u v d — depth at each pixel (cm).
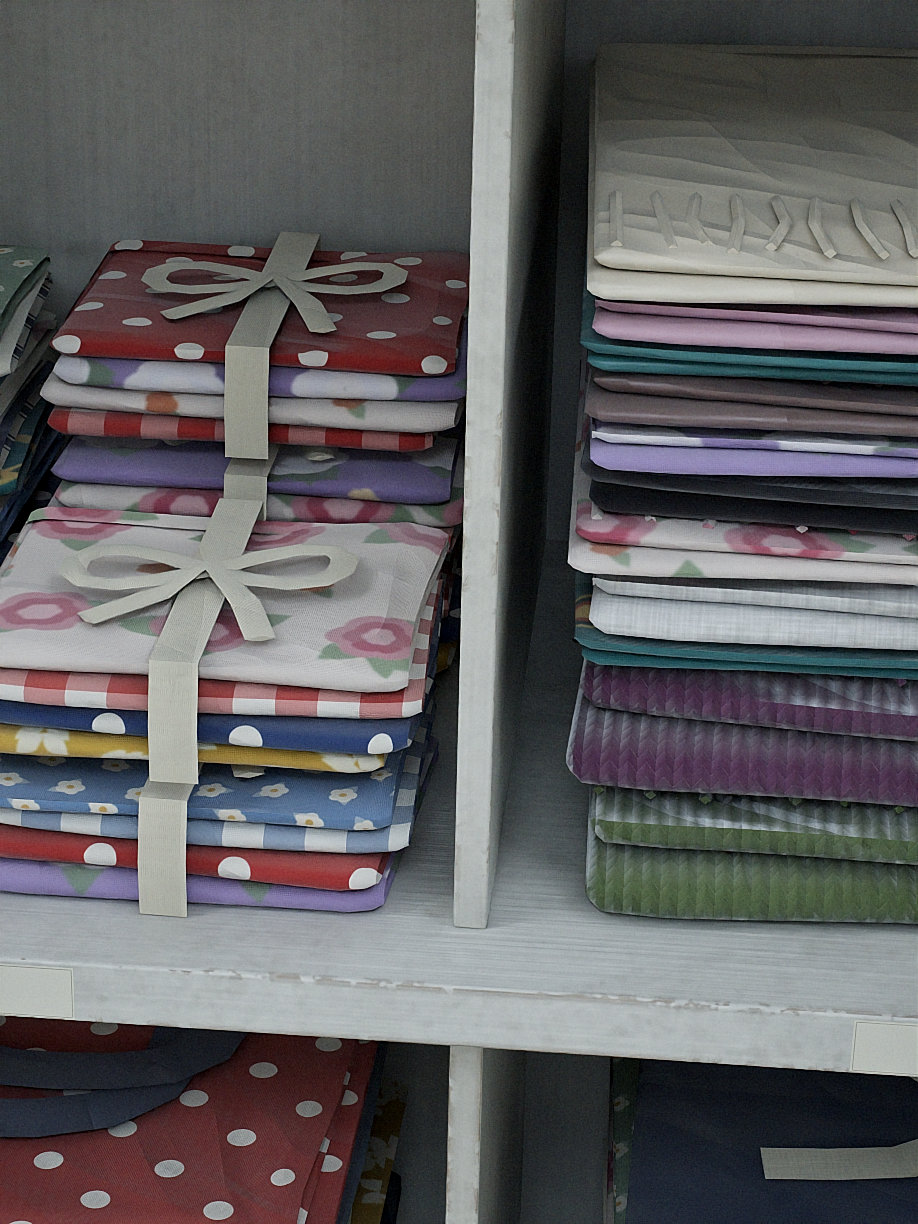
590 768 86.8
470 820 86.8
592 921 88.8
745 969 86.6
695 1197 101.1
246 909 89.0
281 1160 99.1
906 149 90.2
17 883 89.0
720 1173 102.4
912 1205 101.2
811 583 85.0
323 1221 97.0
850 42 105.4
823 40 105.5
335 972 86.0
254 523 94.6
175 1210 96.6
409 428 97.3
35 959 86.3
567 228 109.1
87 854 88.8
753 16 105.3
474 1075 90.4
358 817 87.4
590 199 87.2
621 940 87.9
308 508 98.9
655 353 81.4
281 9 106.7
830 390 82.5
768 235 82.5
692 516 84.3
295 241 106.3
